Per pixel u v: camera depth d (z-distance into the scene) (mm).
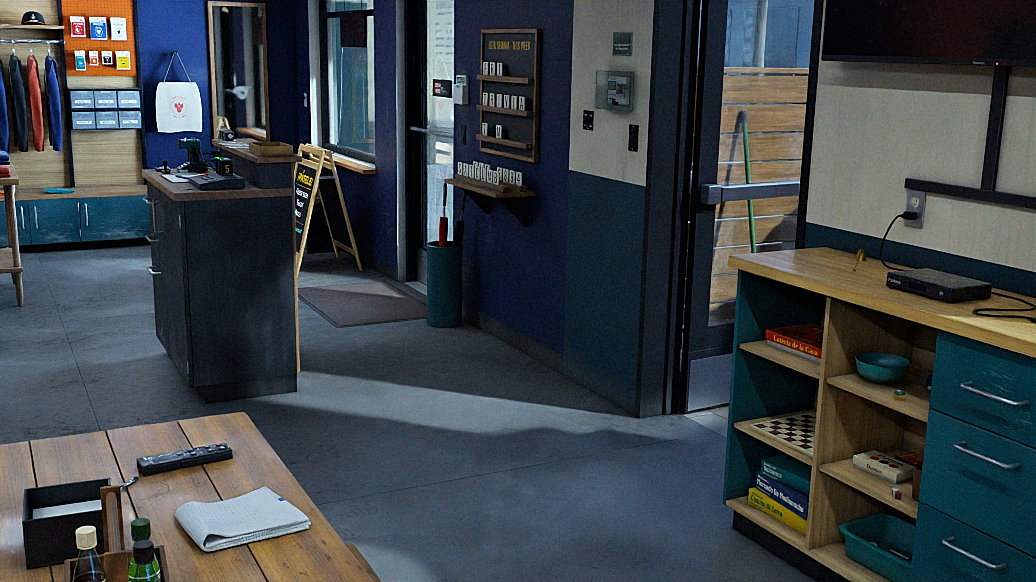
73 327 6111
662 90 4472
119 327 6130
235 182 4767
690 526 3714
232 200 4728
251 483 2161
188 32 8761
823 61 3577
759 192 4713
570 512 3807
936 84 3169
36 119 7912
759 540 3586
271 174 4784
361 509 3798
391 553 3474
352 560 1848
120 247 8482
